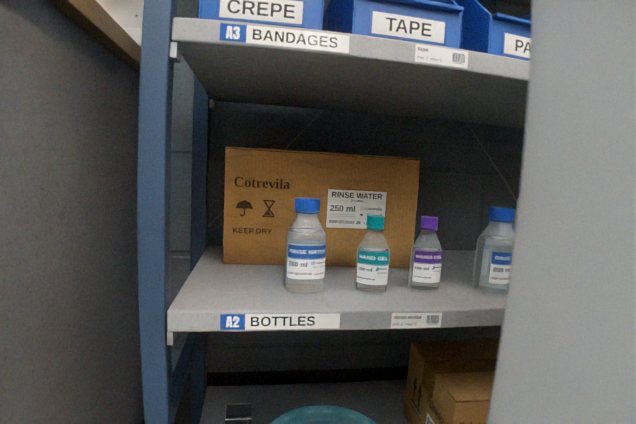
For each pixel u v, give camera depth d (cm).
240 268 65.4
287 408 80.8
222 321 45.8
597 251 15.5
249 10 43.9
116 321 63.4
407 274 67.6
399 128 90.5
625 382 13.4
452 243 96.6
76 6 39.3
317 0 44.9
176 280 86.5
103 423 56.1
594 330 15.4
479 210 96.9
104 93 54.7
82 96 47.4
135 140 71.1
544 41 19.4
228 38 41.8
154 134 41.7
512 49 49.7
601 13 15.2
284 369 93.6
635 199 13.6
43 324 39.5
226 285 55.6
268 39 42.5
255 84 61.9
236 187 66.1
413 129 91.0
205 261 68.8
